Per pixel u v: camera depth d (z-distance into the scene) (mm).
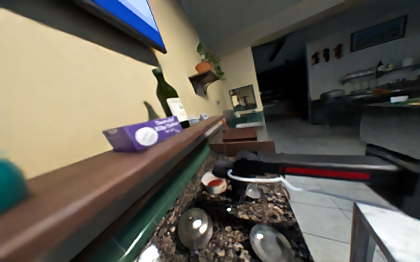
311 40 2567
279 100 5677
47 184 146
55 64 257
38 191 130
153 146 236
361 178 182
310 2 1343
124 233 308
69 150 249
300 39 2397
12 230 75
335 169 192
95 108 307
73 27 300
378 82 2488
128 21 367
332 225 854
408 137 1200
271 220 373
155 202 411
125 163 164
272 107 5336
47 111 233
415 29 2074
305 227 877
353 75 2468
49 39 256
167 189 473
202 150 851
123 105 378
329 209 967
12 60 209
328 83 2797
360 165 179
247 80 2023
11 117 196
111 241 280
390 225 301
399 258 245
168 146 209
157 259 334
